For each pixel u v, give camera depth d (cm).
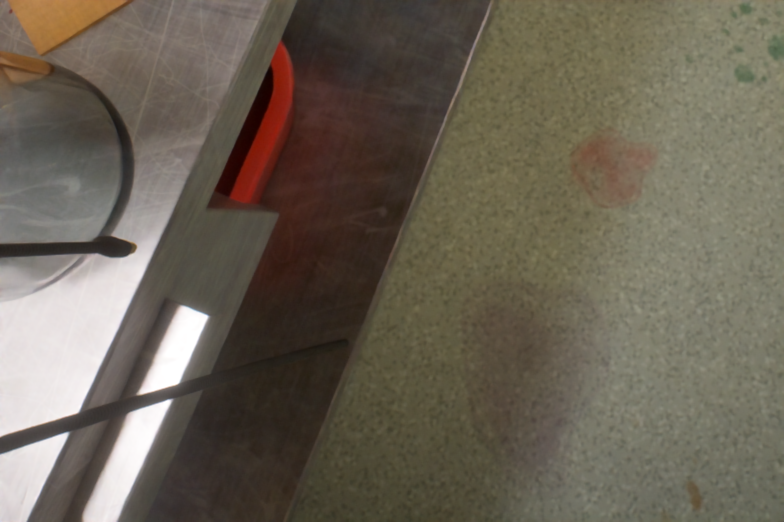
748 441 145.4
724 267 149.7
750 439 145.4
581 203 153.4
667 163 153.2
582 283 151.3
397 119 138.0
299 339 134.1
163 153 67.7
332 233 136.1
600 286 151.0
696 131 153.6
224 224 76.4
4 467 65.1
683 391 147.3
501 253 153.2
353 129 138.3
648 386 147.9
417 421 150.2
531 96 157.0
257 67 70.9
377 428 150.6
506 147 156.0
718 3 156.8
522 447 148.1
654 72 155.8
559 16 158.8
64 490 67.1
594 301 150.7
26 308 66.7
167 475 132.8
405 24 140.3
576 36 158.0
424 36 139.7
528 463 147.7
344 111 138.9
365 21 140.9
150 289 67.8
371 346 152.7
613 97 155.7
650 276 150.5
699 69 155.2
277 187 137.9
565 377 149.2
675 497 145.1
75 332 66.1
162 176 67.4
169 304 70.9
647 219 152.0
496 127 156.7
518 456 148.0
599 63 156.9
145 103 68.4
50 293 66.7
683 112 154.3
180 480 132.5
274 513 130.7
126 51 69.2
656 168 153.2
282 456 131.7
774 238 149.8
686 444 146.1
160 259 67.6
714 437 145.9
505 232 153.7
